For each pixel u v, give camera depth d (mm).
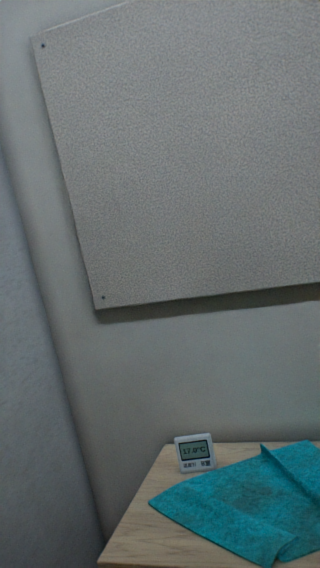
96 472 1479
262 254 1149
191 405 1331
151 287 1252
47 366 1379
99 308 1312
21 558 1197
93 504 1501
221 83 1088
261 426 1284
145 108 1151
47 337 1395
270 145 1088
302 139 1066
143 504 1143
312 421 1240
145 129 1162
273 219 1123
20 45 1238
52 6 1191
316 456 1163
